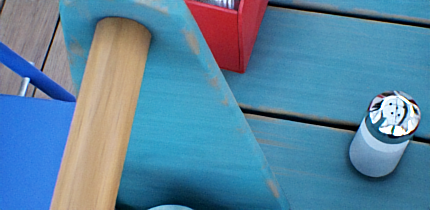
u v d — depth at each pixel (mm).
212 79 226
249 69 508
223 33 456
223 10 428
